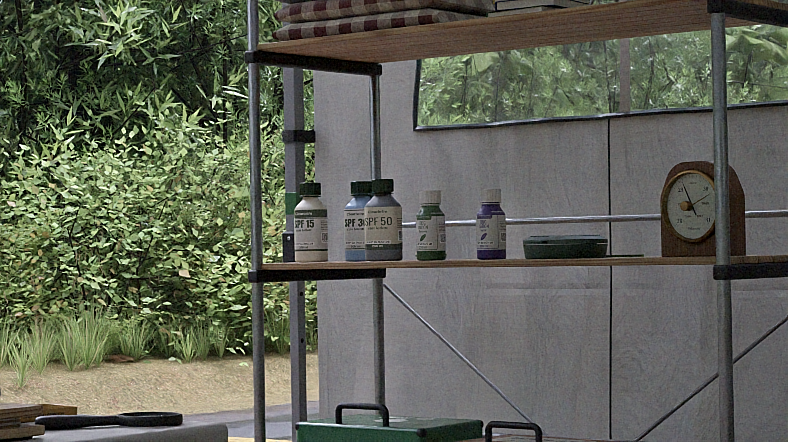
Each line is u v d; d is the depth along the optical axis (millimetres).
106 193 13503
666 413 3293
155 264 12877
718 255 2804
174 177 13702
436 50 3482
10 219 14090
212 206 13164
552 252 3044
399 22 3251
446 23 3144
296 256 3456
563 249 3038
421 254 3256
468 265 3113
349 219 3428
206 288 12684
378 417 3503
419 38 3277
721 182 2802
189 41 15389
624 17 3033
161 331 12692
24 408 2179
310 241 3428
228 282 12519
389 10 3283
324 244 3428
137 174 13214
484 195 3253
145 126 14987
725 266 2794
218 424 2358
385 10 3287
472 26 3116
